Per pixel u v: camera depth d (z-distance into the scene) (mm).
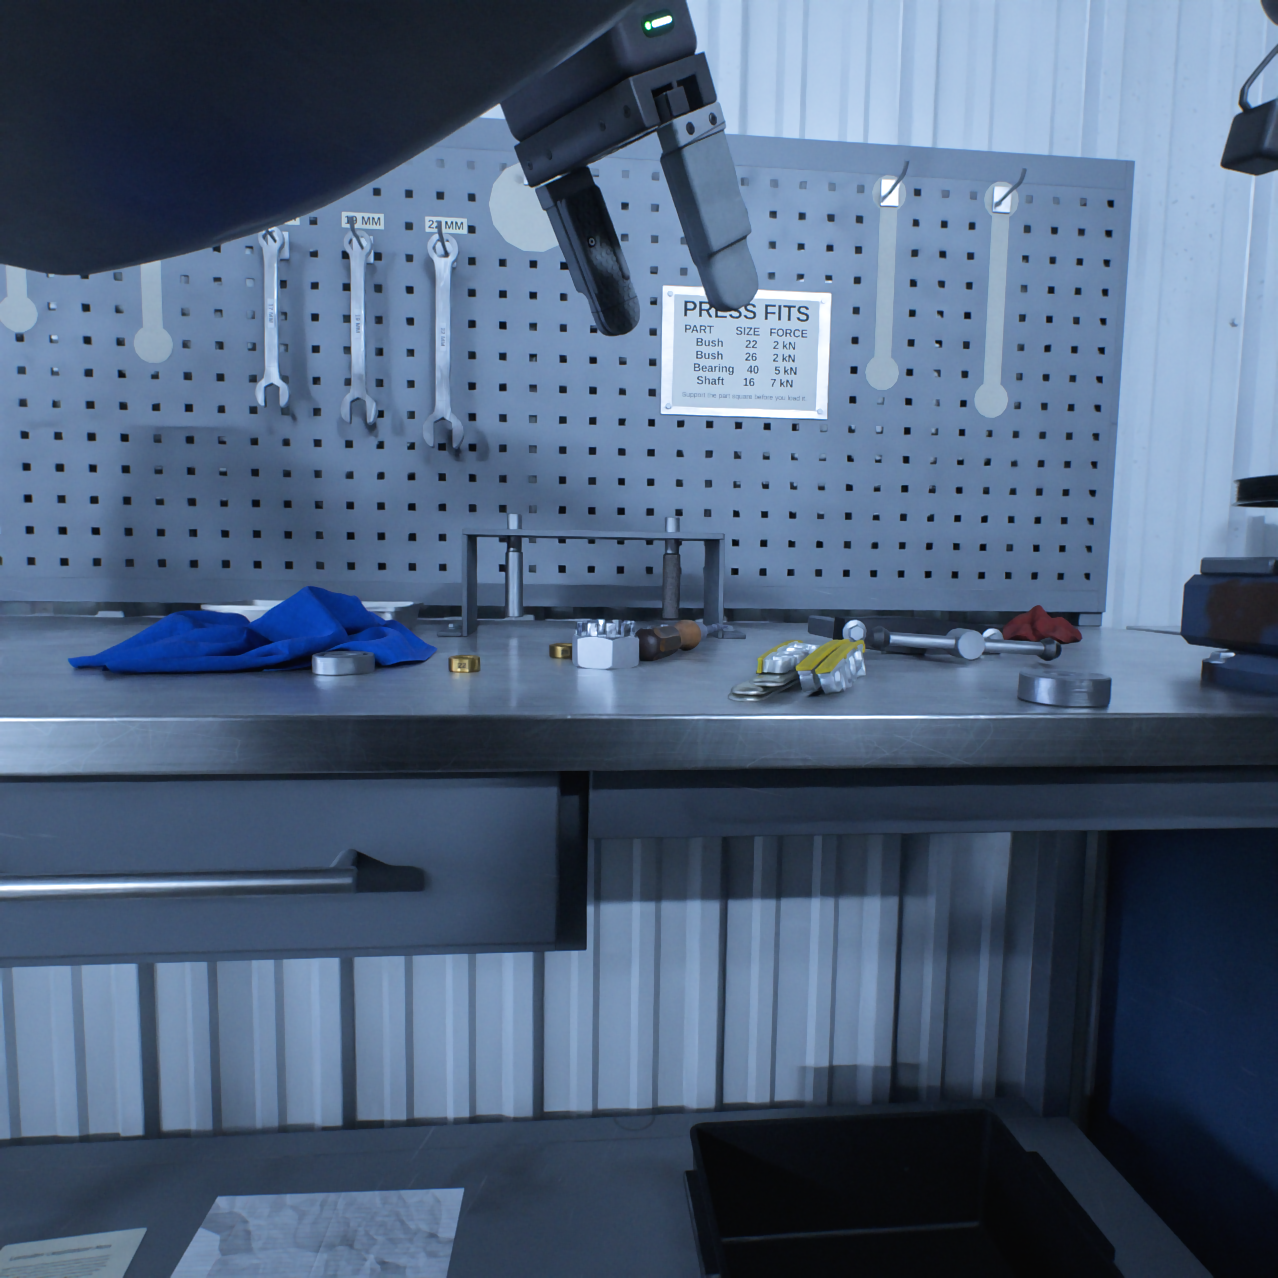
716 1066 1171
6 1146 1098
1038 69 1099
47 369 966
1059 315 1075
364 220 984
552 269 1010
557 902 450
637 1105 1178
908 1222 944
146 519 991
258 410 992
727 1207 922
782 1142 925
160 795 425
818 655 493
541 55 158
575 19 147
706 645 769
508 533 814
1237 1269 955
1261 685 519
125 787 423
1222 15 1116
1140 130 1126
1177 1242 936
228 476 996
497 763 405
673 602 872
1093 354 1084
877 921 1174
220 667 528
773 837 1161
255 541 1006
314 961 1114
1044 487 1094
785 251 1034
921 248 1050
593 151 370
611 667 580
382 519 1017
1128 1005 1142
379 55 158
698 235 368
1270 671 516
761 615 1137
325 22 149
